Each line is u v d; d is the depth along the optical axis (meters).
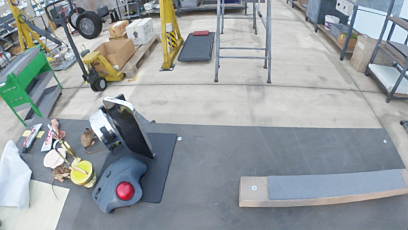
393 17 1.453
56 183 0.342
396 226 0.216
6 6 3.774
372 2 1.703
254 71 2.262
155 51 2.901
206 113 1.800
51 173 0.361
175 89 2.110
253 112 1.763
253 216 0.286
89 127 0.464
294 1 4.431
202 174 0.351
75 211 0.299
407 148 1.244
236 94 1.968
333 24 2.670
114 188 0.293
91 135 0.416
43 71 2.037
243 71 2.275
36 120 0.508
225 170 0.354
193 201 0.314
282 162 0.353
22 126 1.896
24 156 0.399
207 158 0.376
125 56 2.387
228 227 0.277
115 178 0.301
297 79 2.098
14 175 0.333
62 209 0.299
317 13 3.094
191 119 1.758
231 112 1.784
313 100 1.821
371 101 1.742
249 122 1.678
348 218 0.253
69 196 0.321
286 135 0.399
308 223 0.262
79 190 0.332
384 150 0.333
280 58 2.472
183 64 2.503
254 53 2.604
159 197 0.318
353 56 2.230
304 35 3.088
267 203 0.281
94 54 1.982
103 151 0.404
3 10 3.709
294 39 2.948
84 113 1.954
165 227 0.282
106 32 4.146
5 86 1.373
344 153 0.347
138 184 0.321
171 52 2.603
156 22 4.131
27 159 0.391
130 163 0.322
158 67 2.508
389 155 0.322
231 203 0.306
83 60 1.907
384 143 0.346
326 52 2.593
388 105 1.671
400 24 1.337
